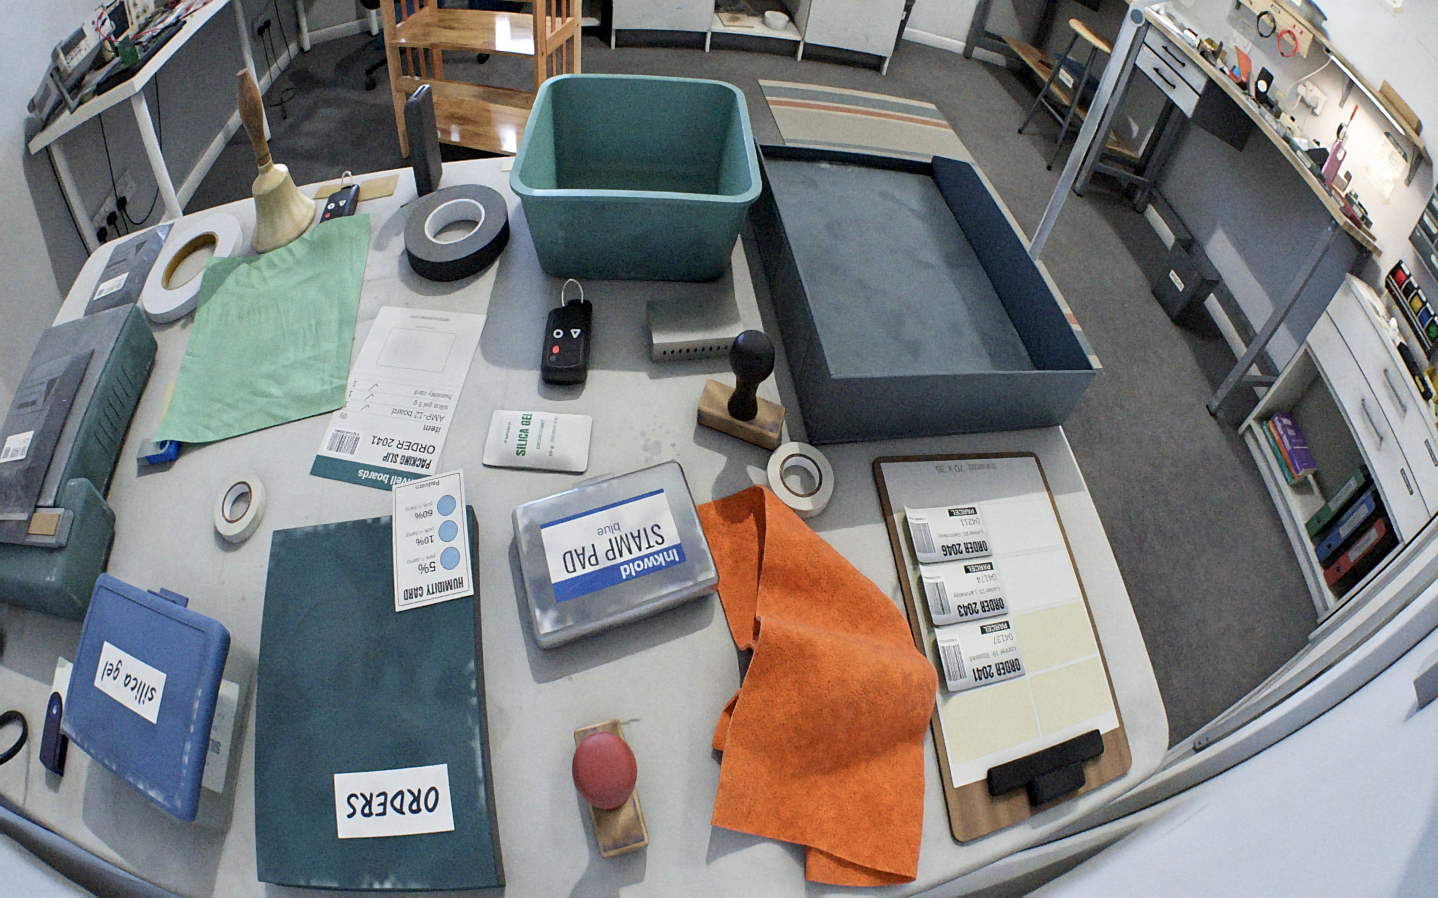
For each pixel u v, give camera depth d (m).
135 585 0.263
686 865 0.271
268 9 1.916
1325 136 1.374
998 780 0.306
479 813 0.248
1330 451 1.525
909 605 0.368
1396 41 0.871
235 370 0.375
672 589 0.334
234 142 1.802
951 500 0.416
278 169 0.435
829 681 0.300
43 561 0.194
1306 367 1.506
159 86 1.234
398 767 0.250
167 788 0.176
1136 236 2.378
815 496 0.395
